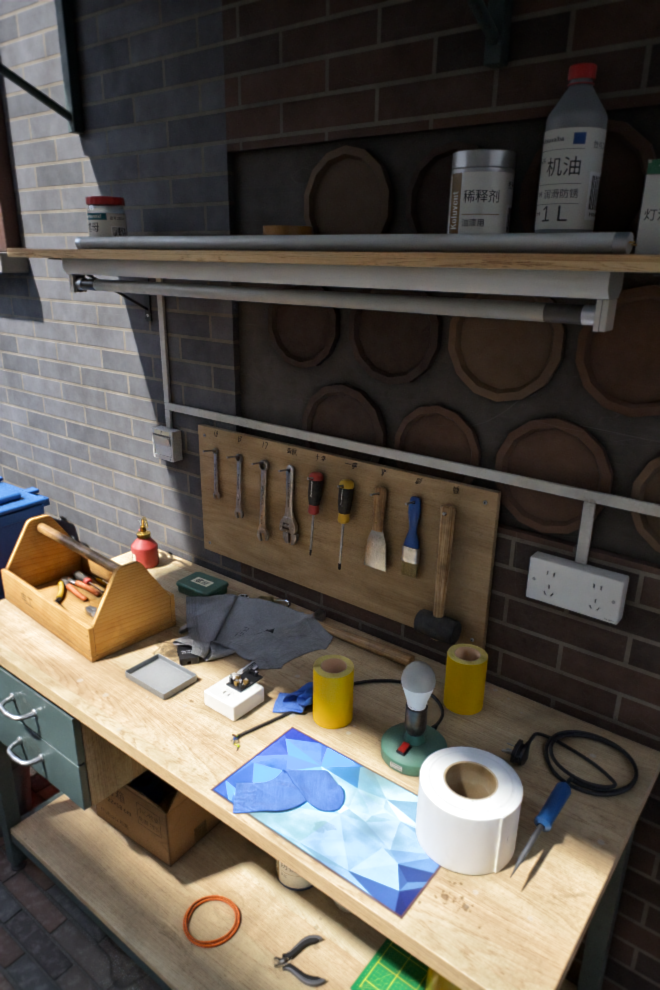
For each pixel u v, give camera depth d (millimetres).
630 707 1280
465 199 1081
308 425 1599
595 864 1022
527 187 1154
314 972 1509
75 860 1778
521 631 1383
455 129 1223
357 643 1571
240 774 1188
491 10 1087
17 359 2334
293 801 1126
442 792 1011
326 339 1511
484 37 1133
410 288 1035
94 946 1727
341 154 1357
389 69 1249
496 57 1101
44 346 2208
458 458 1389
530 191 1155
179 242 1317
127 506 2150
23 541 1762
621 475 1200
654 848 1325
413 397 1422
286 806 1113
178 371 1831
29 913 1814
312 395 1589
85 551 1628
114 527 2229
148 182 1715
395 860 1023
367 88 1285
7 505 2179
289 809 1114
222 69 1482
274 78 1407
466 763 1073
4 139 2032
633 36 1005
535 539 1312
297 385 1610
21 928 1771
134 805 1781
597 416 1199
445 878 996
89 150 1822
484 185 1064
